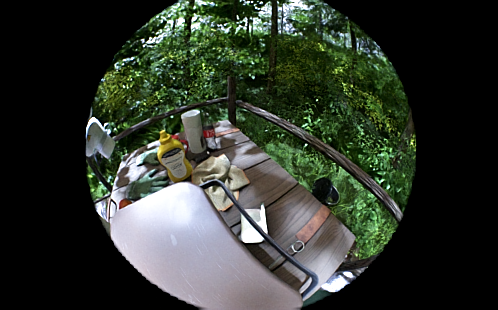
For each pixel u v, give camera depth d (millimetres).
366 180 208
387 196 127
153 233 59
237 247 70
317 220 244
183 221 81
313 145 372
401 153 526
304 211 277
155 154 418
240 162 439
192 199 103
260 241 213
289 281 113
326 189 963
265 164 436
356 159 1146
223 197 285
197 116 385
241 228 240
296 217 264
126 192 222
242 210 139
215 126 686
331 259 134
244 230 236
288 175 393
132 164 360
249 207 292
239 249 68
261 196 323
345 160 277
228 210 281
